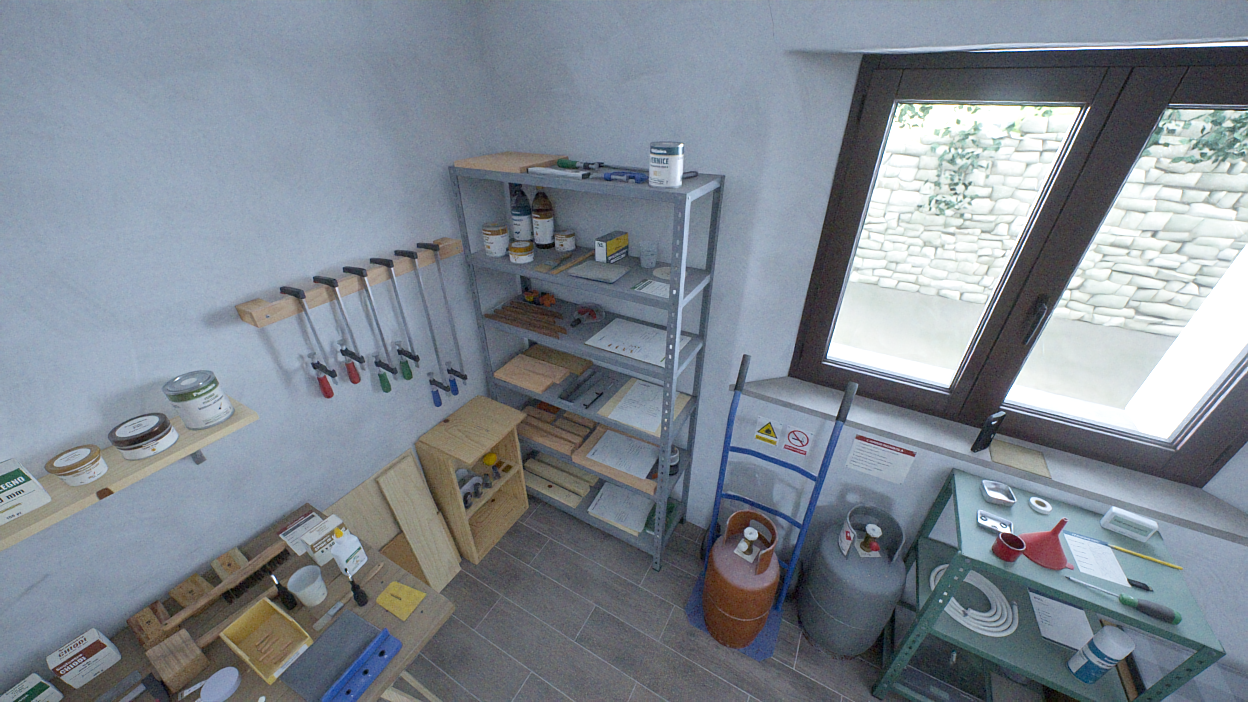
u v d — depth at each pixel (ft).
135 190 3.278
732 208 4.998
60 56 2.845
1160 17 3.016
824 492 6.118
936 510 5.374
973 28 3.465
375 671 3.452
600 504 7.476
